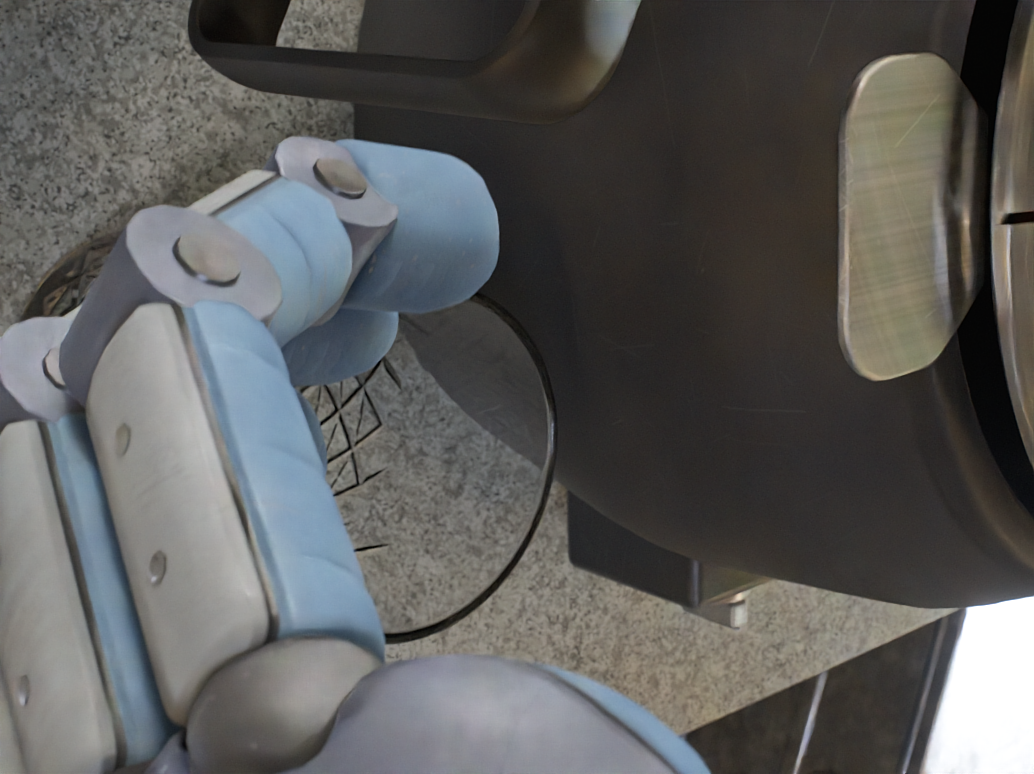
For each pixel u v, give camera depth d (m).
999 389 0.495
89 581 0.131
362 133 0.614
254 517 0.118
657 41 0.499
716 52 0.486
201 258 0.136
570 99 0.338
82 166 0.583
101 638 0.128
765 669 0.854
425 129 0.573
